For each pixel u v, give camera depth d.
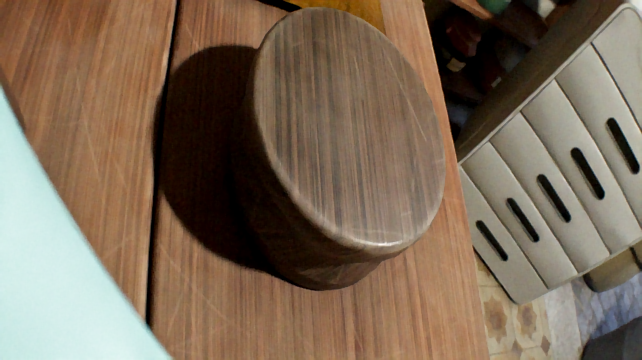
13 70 0.153
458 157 1.361
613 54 0.859
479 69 1.635
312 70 0.167
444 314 0.217
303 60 0.167
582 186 1.080
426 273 0.221
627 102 0.901
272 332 0.172
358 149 0.163
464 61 1.494
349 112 0.168
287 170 0.145
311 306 0.184
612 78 0.897
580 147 1.033
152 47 0.193
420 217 0.166
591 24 0.919
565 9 1.450
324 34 0.178
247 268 0.177
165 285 0.158
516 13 1.411
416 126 0.184
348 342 0.186
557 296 1.617
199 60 0.203
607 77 0.896
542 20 1.530
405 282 0.212
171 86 0.191
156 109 0.183
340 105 0.167
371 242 0.151
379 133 0.172
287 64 0.162
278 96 0.155
